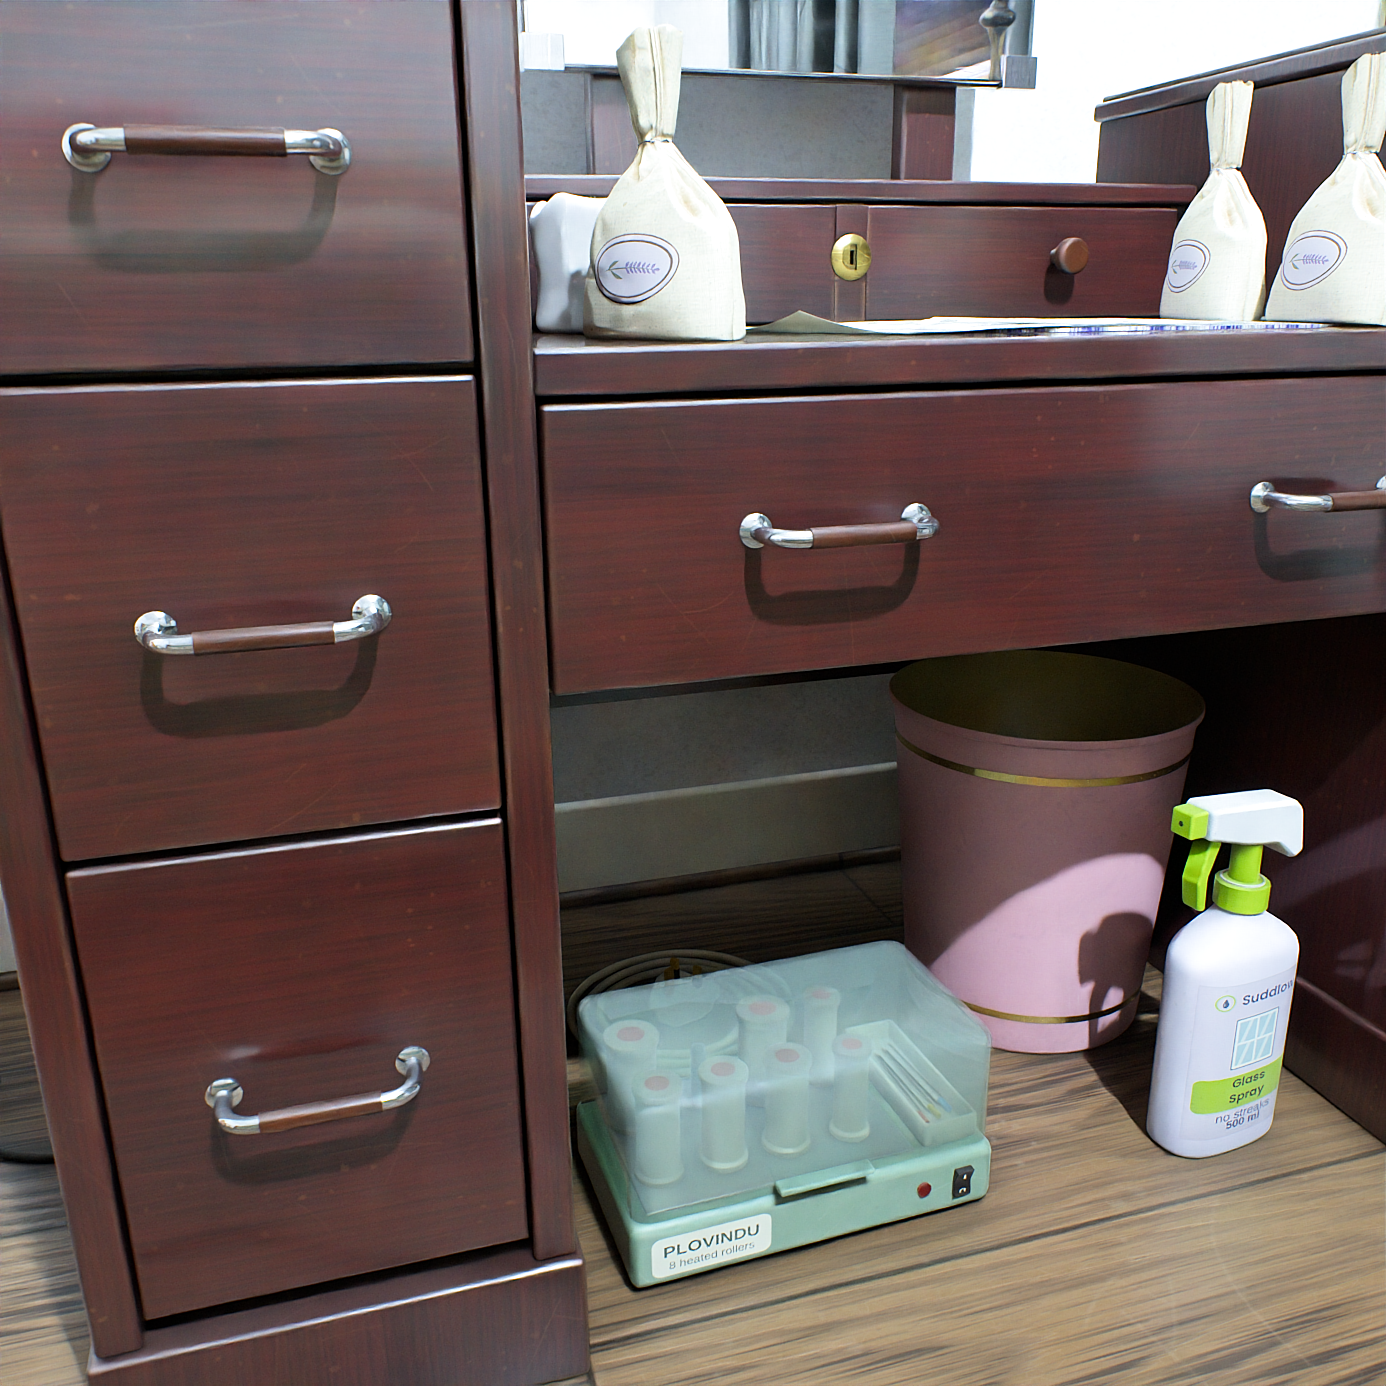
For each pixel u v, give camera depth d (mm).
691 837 1200
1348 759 835
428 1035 585
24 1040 972
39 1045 531
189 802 522
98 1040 540
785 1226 731
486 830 564
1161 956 1044
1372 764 816
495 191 486
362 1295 620
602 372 526
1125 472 614
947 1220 771
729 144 1039
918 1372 662
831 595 587
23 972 520
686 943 1107
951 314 888
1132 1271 728
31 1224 776
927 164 989
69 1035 533
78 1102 543
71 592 485
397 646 528
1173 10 1117
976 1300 709
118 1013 539
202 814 525
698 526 558
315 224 473
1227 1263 733
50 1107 540
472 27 467
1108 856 875
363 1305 613
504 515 523
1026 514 605
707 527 560
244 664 512
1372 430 651
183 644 472
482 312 498
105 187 449
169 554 491
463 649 537
